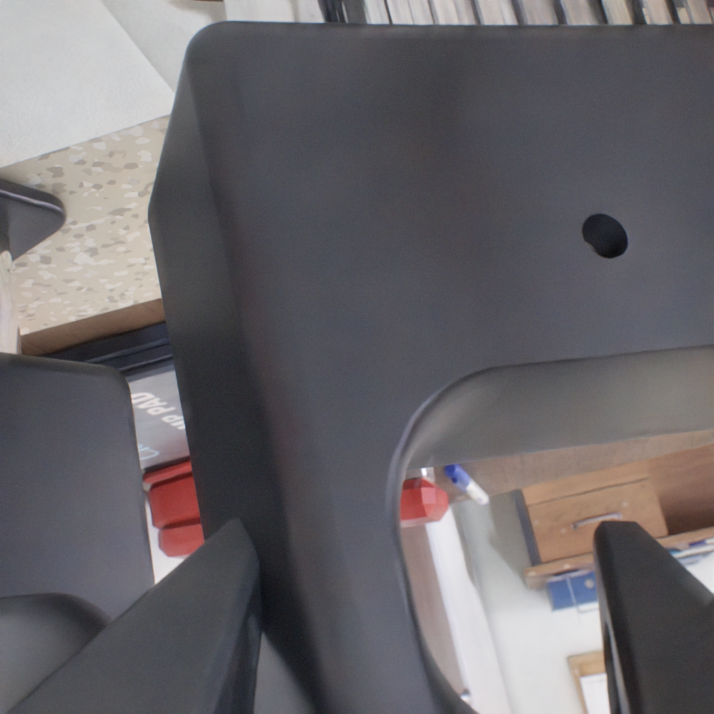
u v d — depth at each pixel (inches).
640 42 4.89
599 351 4.17
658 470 143.40
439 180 4.26
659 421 5.50
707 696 3.17
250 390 3.86
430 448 4.96
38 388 7.15
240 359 3.95
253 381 3.82
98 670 3.44
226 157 4.06
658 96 4.80
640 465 123.85
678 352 4.33
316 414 3.71
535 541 124.22
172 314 5.10
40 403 7.12
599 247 4.62
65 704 3.31
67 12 6.26
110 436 7.48
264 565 3.90
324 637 3.46
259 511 3.90
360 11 5.68
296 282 3.89
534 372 4.14
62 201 8.28
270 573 3.84
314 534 3.56
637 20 6.26
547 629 142.47
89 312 10.38
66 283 9.67
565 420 5.01
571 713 138.99
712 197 4.66
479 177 4.33
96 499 7.18
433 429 4.31
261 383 3.78
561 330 4.15
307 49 4.32
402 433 3.78
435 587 90.21
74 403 7.34
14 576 6.50
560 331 4.15
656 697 3.17
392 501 3.68
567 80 4.68
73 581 6.80
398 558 3.60
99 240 9.01
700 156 4.73
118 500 7.32
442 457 5.26
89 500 7.13
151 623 3.63
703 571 141.13
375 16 5.38
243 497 4.11
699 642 3.38
